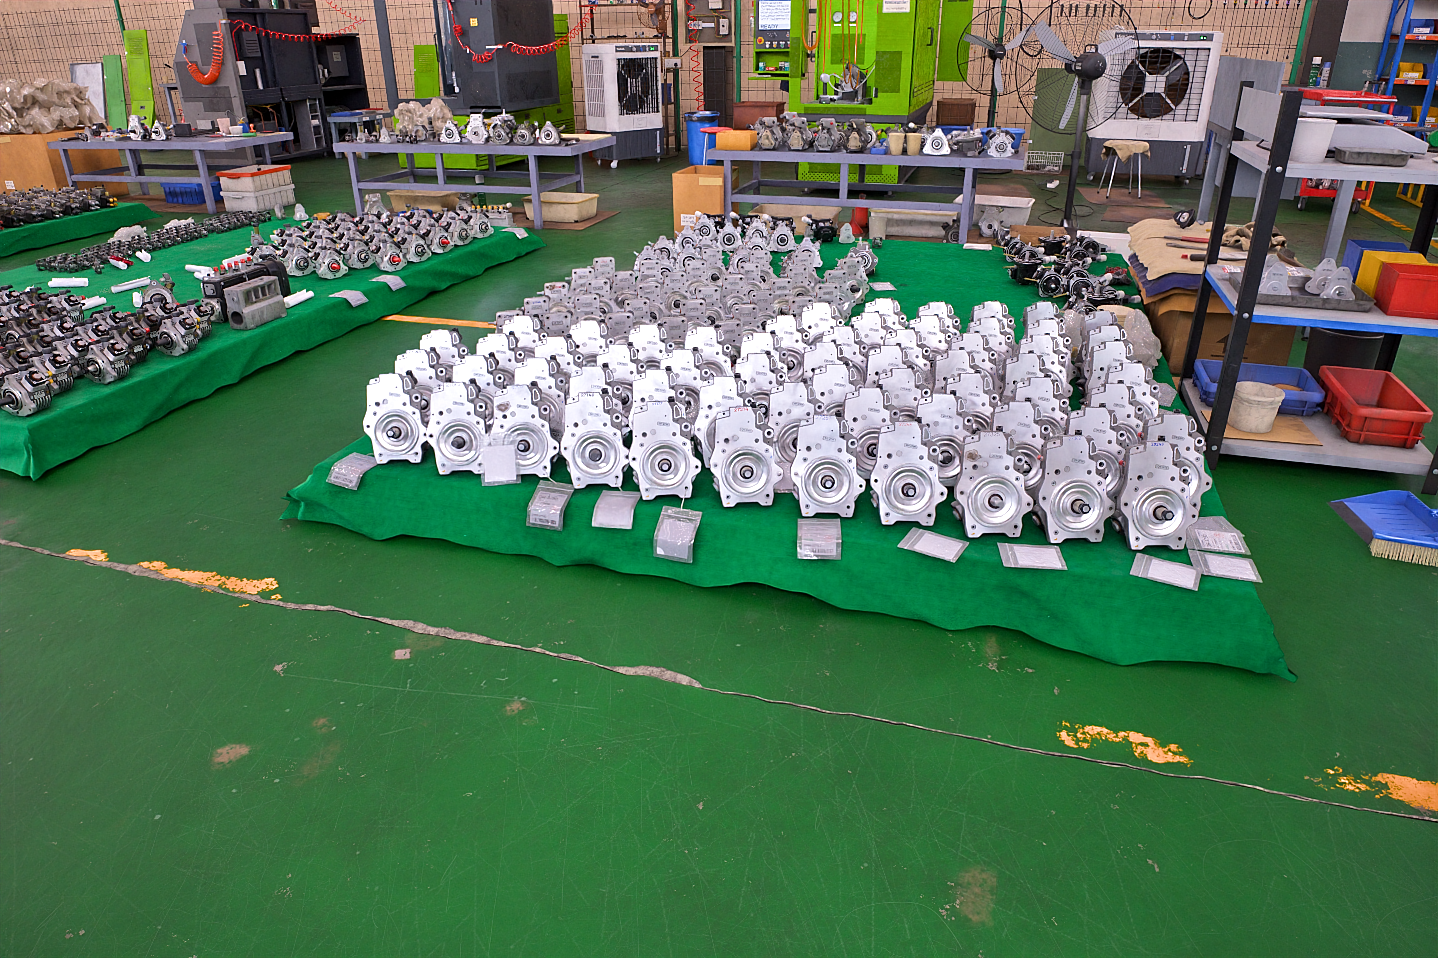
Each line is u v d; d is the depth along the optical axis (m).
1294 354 3.738
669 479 2.252
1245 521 2.457
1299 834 1.486
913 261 4.618
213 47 9.001
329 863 1.459
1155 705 1.787
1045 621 1.960
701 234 5.034
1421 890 1.378
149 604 2.141
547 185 6.311
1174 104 8.153
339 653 1.967
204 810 1.560
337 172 9.264
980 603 2.006
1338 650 1.934
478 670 1.912
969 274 4.360
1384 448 2.665
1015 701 1.806
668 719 1.771
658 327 2.834
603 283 3.542
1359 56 8.505
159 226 6.686
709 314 3.438
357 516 2.428
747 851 1.480
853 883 1.420
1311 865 1.429
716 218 5.150
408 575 2.253
